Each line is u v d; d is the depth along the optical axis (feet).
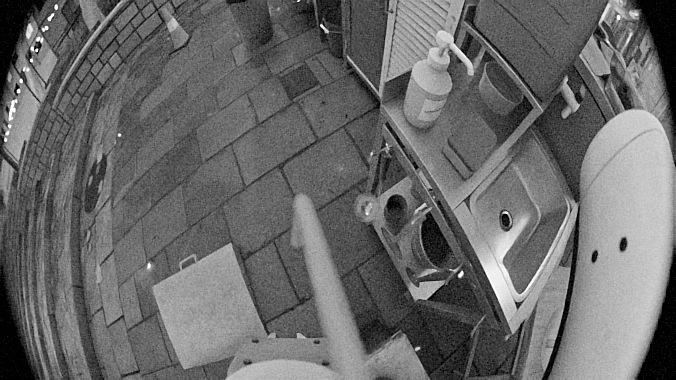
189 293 2.824
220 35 5.267
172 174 3.787
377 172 1.897
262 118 4.012
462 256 1.033
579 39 0.344
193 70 4.839
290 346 0.509
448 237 1.112
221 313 2.795
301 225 0.185
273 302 2.957
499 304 0.824
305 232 0.173
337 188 3.466
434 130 1.148
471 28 0.912
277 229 3.308
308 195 3.458
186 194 3.611
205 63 4.862
